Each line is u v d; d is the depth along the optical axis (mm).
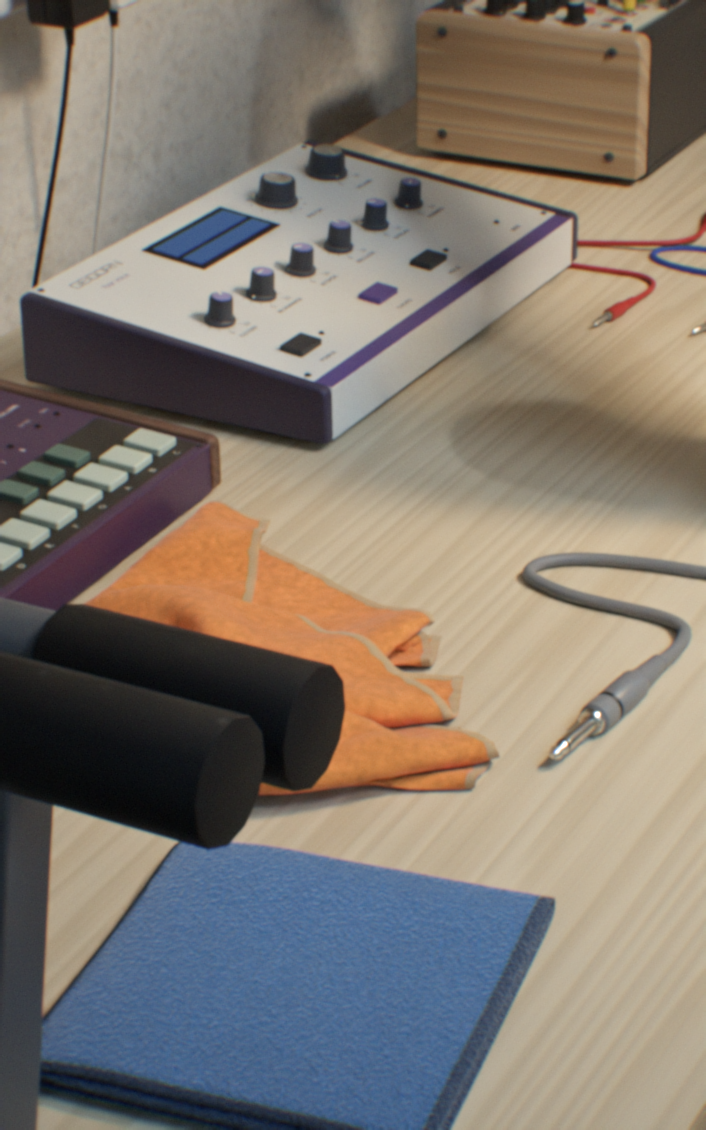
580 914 926
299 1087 824
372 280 1410
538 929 903
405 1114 811
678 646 1091
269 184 1484
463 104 1700
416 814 989
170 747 638
